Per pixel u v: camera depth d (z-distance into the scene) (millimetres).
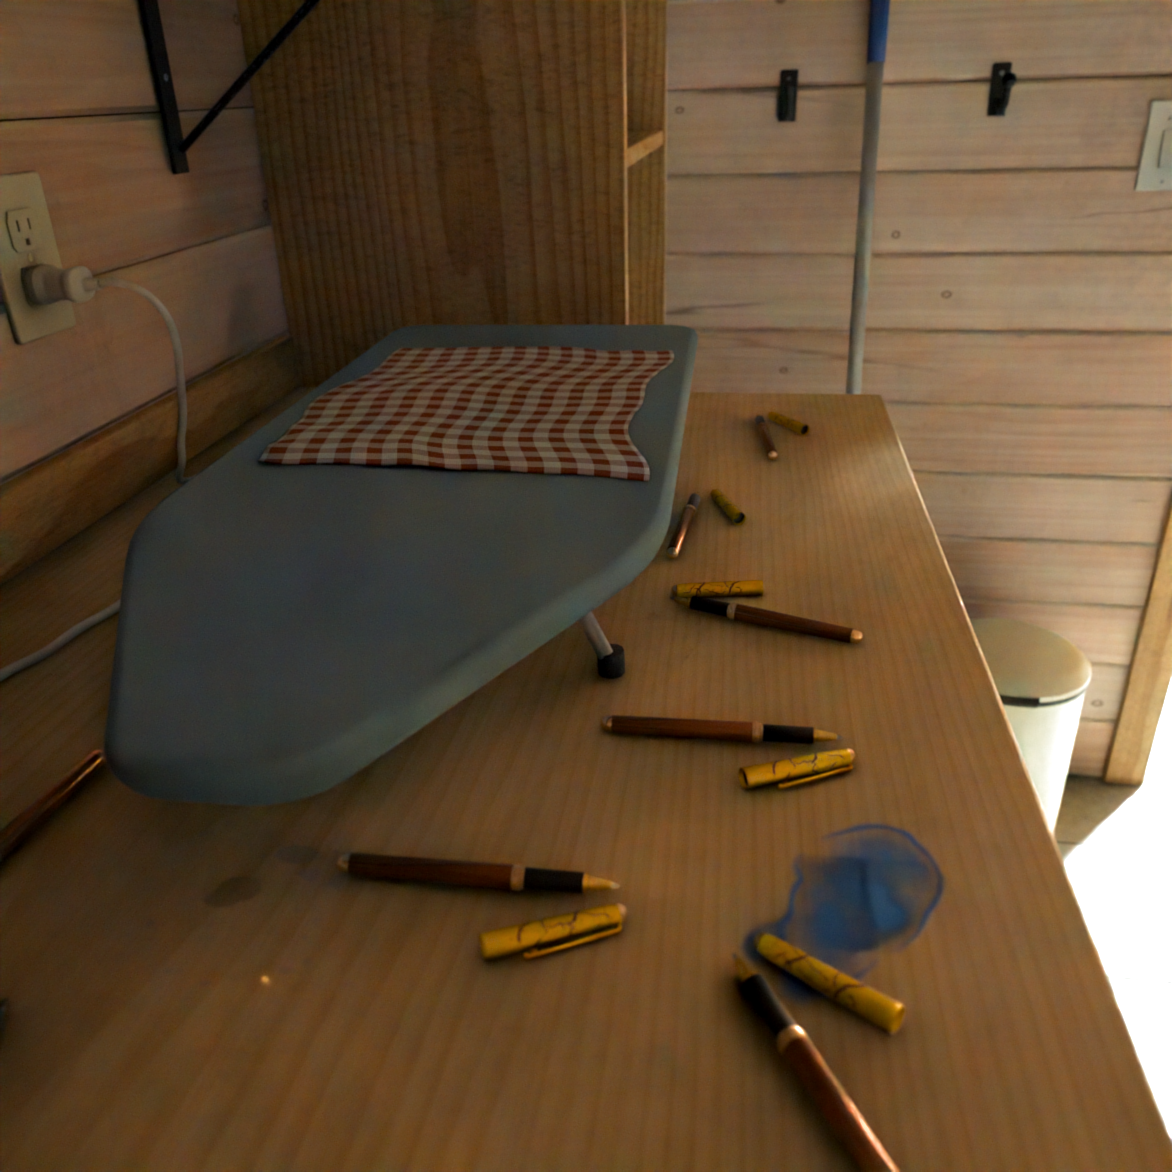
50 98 775
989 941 399
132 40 873
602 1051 359
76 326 816
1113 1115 331
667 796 487
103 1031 373
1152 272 1544
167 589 514
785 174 1565
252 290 1103
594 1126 333
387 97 1057
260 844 464
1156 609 1763
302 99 1071
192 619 484
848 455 918
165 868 451
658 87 1481
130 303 886
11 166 738
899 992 378
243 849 461
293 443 718
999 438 1690
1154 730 1867
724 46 1497
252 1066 358
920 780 492
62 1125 339
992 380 1650
